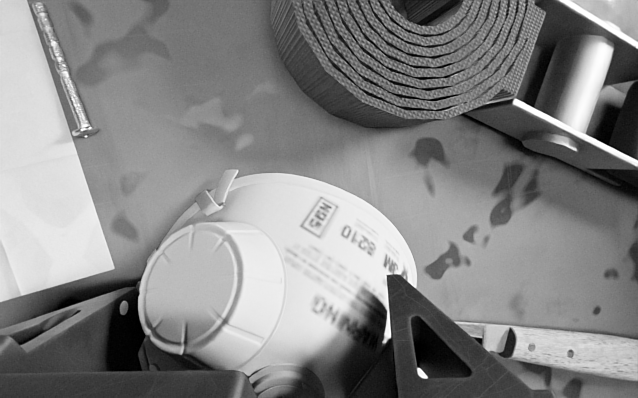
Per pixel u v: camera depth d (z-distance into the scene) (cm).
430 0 14.7
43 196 13.5
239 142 15.2
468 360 8.9
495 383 8.4
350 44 12.3
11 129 13.1
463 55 13.3
